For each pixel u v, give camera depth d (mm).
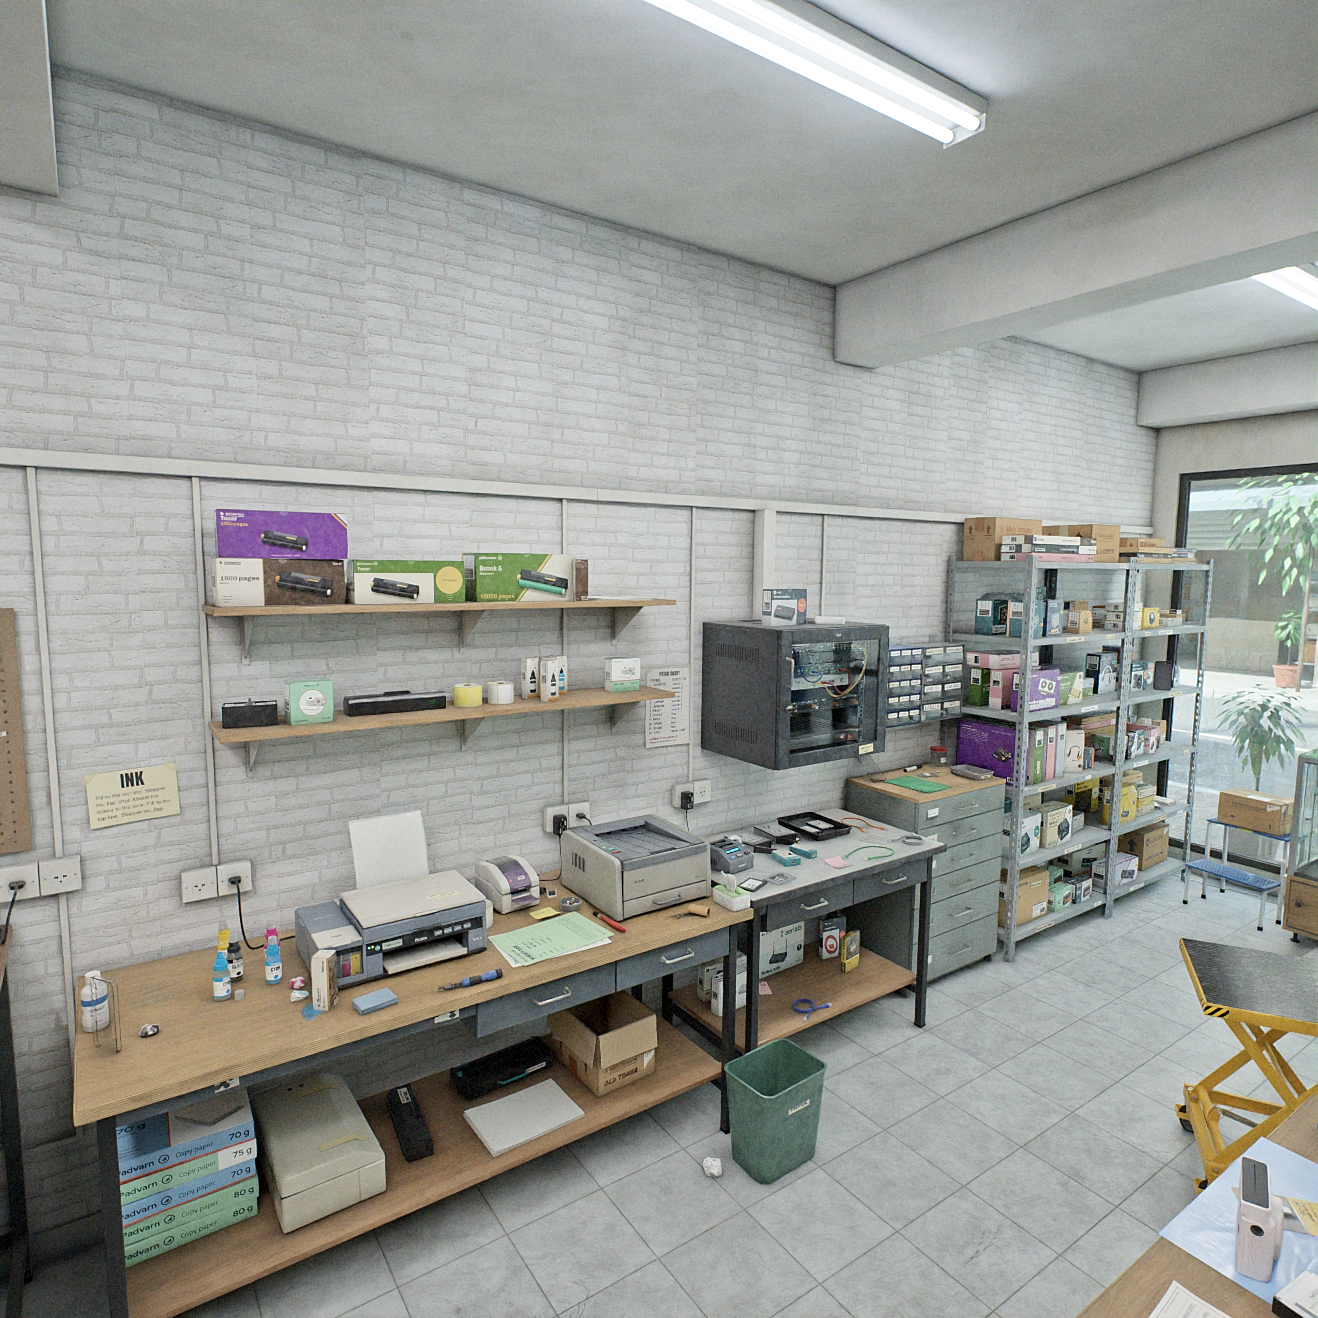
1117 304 2709
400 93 2063
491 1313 2040
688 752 3238
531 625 2804
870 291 3299
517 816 2843
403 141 2298
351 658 2477
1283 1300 1222
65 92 1974
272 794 2387
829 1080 2978
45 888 2077
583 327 2808
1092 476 4718
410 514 2536
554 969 2216
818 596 3565
